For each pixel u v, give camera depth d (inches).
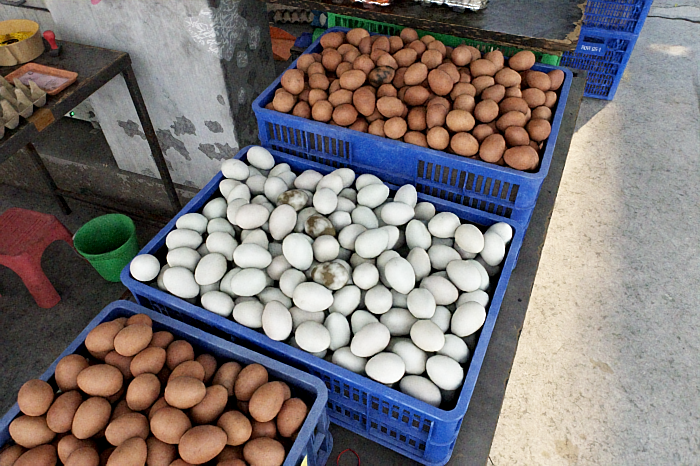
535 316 76.66
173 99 68.25
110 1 60.50
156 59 64.35
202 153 73.86
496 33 45.32
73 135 90.02
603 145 105.06
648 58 129.40
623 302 78.18
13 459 26.54
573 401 67.44
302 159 42.50
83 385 27.40
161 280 34.35
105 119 76.11
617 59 120.11
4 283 82.40
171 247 35.24
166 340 30.81
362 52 46.66
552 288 80.19
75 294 80.68
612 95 115.36
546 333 74.61
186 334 31.16
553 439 64.06
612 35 106.43
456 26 46.29
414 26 47.79
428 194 41.08
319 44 49.78
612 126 109.57
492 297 33.81
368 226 35.89
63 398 27.33
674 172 98.92
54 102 54.10
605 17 104.82
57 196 89.77
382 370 28.38
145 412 28.60
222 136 69.95
